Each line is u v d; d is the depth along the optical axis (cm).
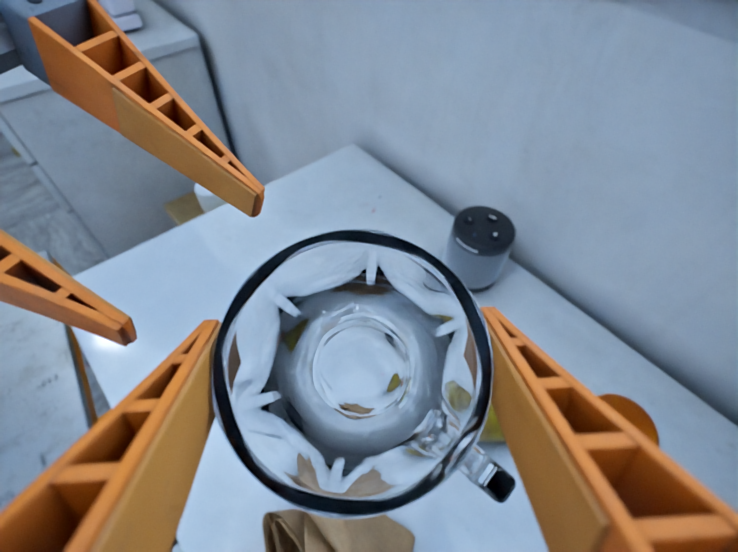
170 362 8.7
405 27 54.5
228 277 54.9
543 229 54.4
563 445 6.6
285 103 91.3
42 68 14.7
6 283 10.1
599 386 47.5
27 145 94.8
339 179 68.2
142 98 15.1
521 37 43.4
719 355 44.9
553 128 46.0
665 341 49.1
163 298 52.5
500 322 10.0
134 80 14.2
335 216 62.8
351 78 68.8
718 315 42.7
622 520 5.3
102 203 115.1
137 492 6.1
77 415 52.9
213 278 54.7
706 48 32.6
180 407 7.7
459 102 54.1
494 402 9.5
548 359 8.5
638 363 49.5
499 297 54.7
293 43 76.6
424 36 52.9
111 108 14.5
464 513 39.0
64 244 170.5
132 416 7.5
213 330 10.0
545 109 45.5
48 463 49.4
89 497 6.3
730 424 45.4
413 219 63.1
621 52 37.2
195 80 111.0
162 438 7.0
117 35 14.3
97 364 46.7
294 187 66.6
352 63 66.6
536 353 8.7
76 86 14.5
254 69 94.2
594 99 41.0
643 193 42.1
